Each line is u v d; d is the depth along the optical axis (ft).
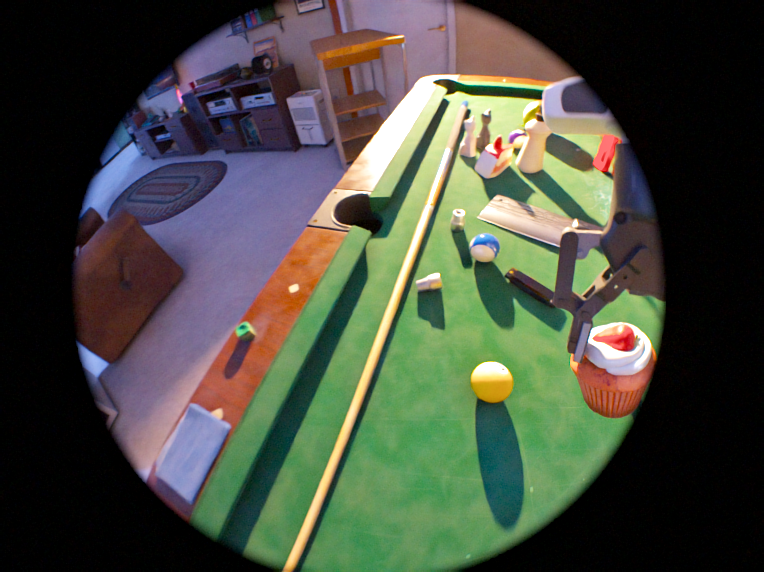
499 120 2.940
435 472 1.057
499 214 1.924
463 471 1.040
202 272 5.941
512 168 2.287
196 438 1.132
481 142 2.521
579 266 1.551
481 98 3.462
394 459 1.115
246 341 1.449
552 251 1.656
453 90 3.866
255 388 1.273
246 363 1.365
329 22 6.625
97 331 4.198
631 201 0.427
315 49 4.553
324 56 4.123
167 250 6.796
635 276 0.476
